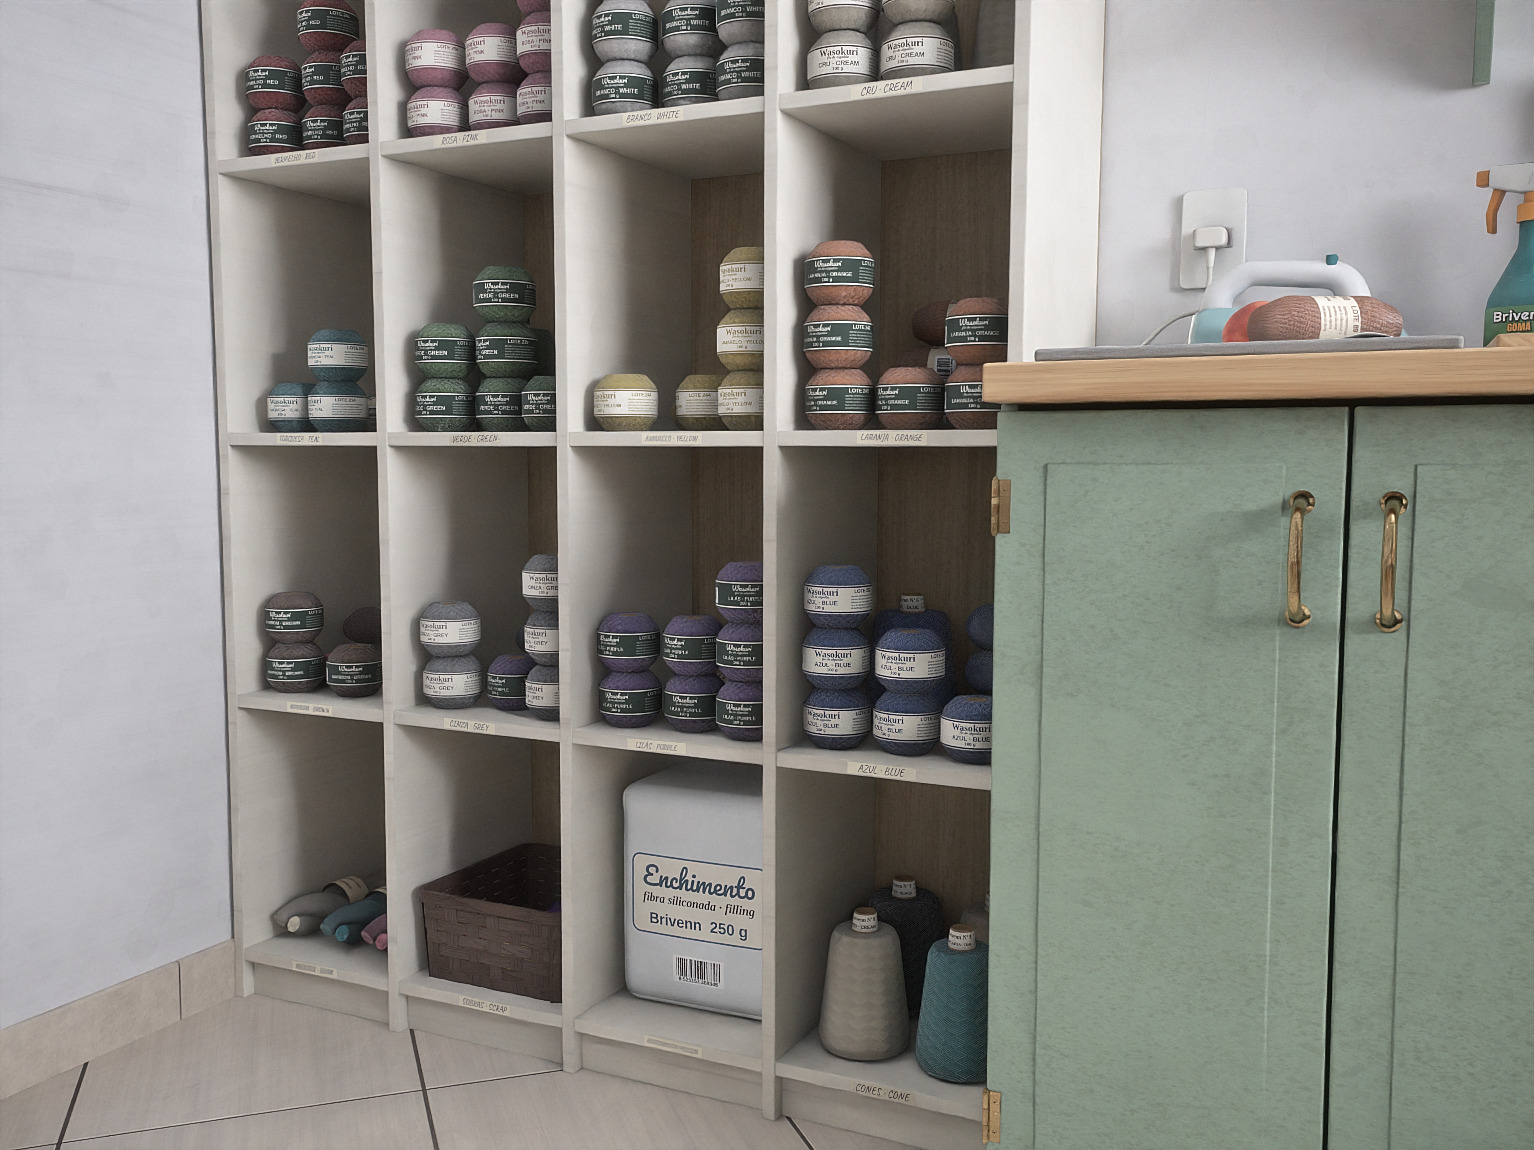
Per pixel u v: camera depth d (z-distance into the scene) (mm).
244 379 2085
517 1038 1938
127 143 1926
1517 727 1141
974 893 1945
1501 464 1132
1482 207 1614
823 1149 1676
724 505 2070
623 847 1962
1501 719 1145
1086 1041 1321
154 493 1986
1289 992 1237
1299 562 1162
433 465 2019
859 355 1665
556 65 1760
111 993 1950
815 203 1735
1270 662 1220
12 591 1802
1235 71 1718
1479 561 1143
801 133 1691
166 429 2000
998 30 1708
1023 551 1311
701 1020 1863
